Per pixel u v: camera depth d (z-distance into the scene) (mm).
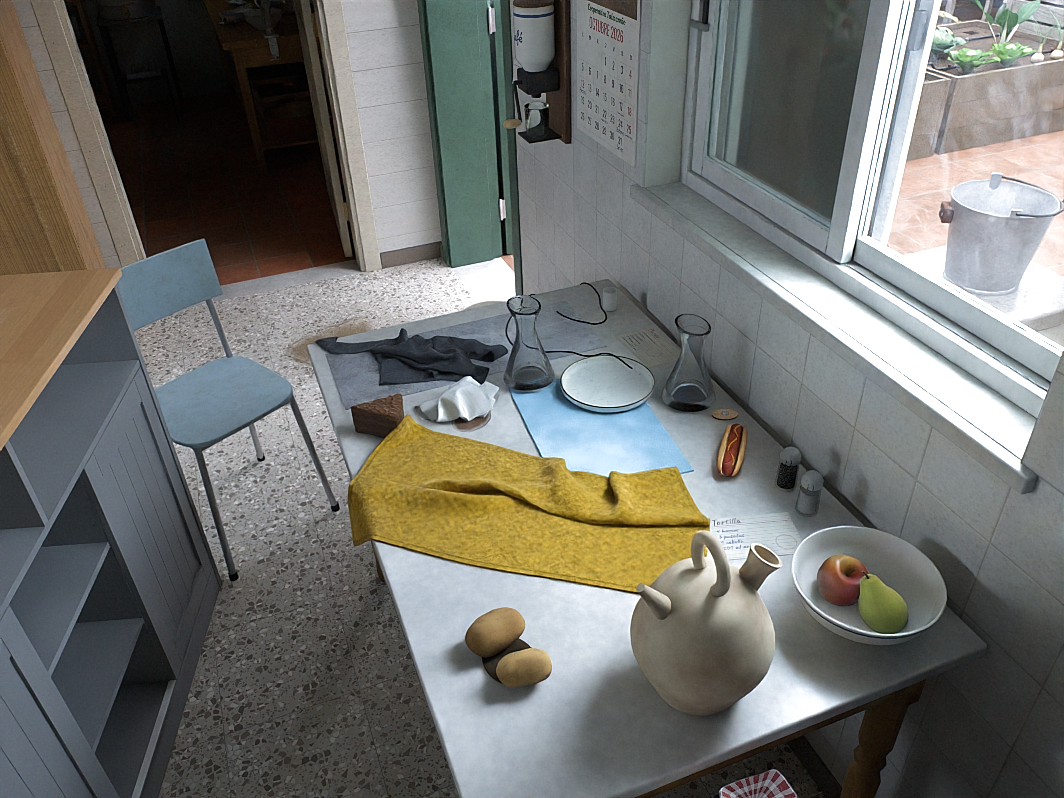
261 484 2807
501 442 1708
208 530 2638
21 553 1484
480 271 3999
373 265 4032
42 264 3046
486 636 1259
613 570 1411
